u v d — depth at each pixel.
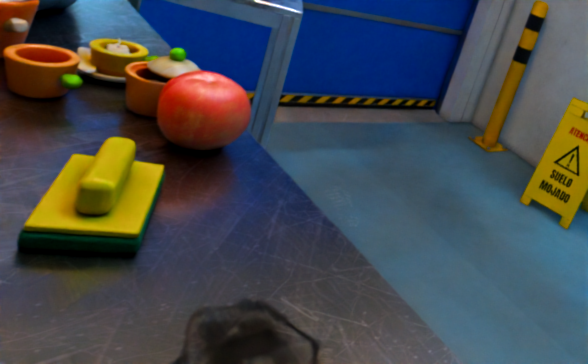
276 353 0.377
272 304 0.415
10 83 0.538
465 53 3.377
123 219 0.412
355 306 0.446
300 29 2.653
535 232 2.524
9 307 0.336
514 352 1.732
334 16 2.754
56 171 0.462
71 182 0.428
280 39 1.287
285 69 1.316
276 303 0.418
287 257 0.470
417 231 2.166
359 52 2.955
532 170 3.221
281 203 0.538
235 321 0.388
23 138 0.486
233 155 0.586
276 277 0.443
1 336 0.318
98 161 0.417
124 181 0.452
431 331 0.452
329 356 0.391
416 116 3.336
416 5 3.083
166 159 0.535
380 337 0.425
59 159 0.478
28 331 0.327
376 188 2.358
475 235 2.302
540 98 3.270
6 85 0.551
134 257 0.408
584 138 2.717
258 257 0.457
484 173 2.925
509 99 3.234
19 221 0.400
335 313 0.431
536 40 3.299
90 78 0.624
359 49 2.947
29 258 0.374
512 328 1.836
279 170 0.592
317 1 2.645
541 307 2.005
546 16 3.260
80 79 0.557
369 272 0.491
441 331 1.698
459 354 1.636
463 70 3.384
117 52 0.641
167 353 0.347
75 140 0.510
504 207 2.642
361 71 3.019
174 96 0.534
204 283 0.410
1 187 0.423
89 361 0.324
